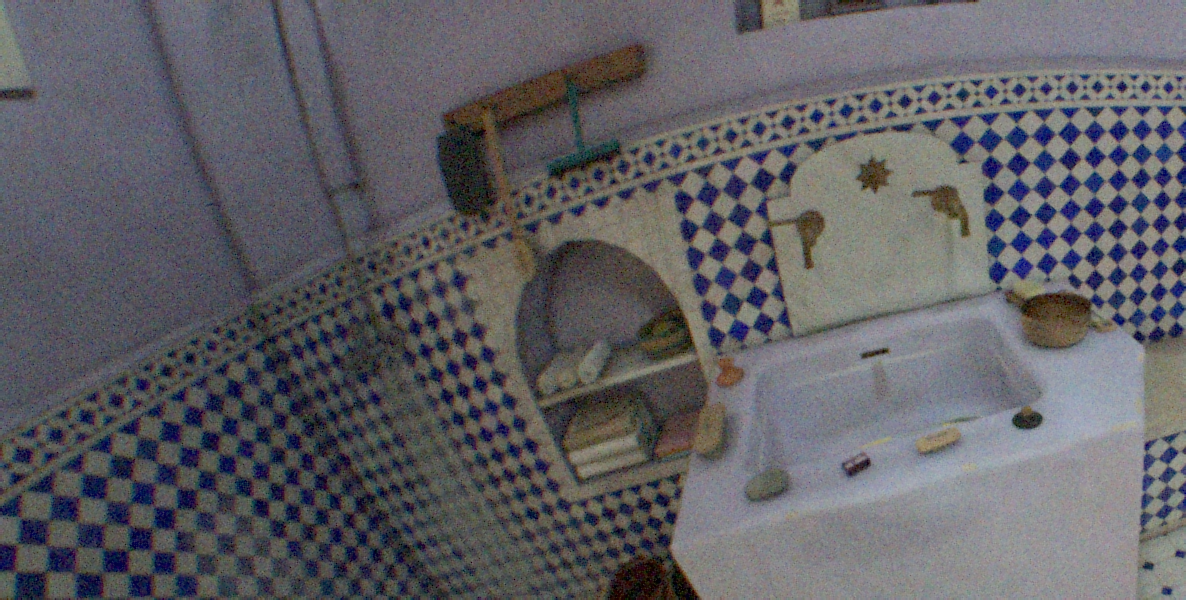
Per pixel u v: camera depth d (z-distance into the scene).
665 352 1.167
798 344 1.273
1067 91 1.336
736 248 1.135
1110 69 1.351
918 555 0.941
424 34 0.463
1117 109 1.420
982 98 1.250
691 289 1.117
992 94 1.256
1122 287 1.711
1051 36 1.285
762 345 1.272
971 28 1.187
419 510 0.819
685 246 1.062
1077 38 1.316
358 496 0.660
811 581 0.859
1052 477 0.994
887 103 1.152
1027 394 1.232
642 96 0.873
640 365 1.149
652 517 1.300
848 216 1.229
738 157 1.037
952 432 0.941
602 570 1.264
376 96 0.441
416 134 0.550
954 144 1.280
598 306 1.144
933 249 1.376
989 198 1.394
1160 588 1.585
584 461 1.133
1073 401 1.072
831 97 1.080
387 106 0.471
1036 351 1.237
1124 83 1.388
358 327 0.544
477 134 0.657
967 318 1.419
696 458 0.880
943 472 0.895
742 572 0.784
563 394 1.022
